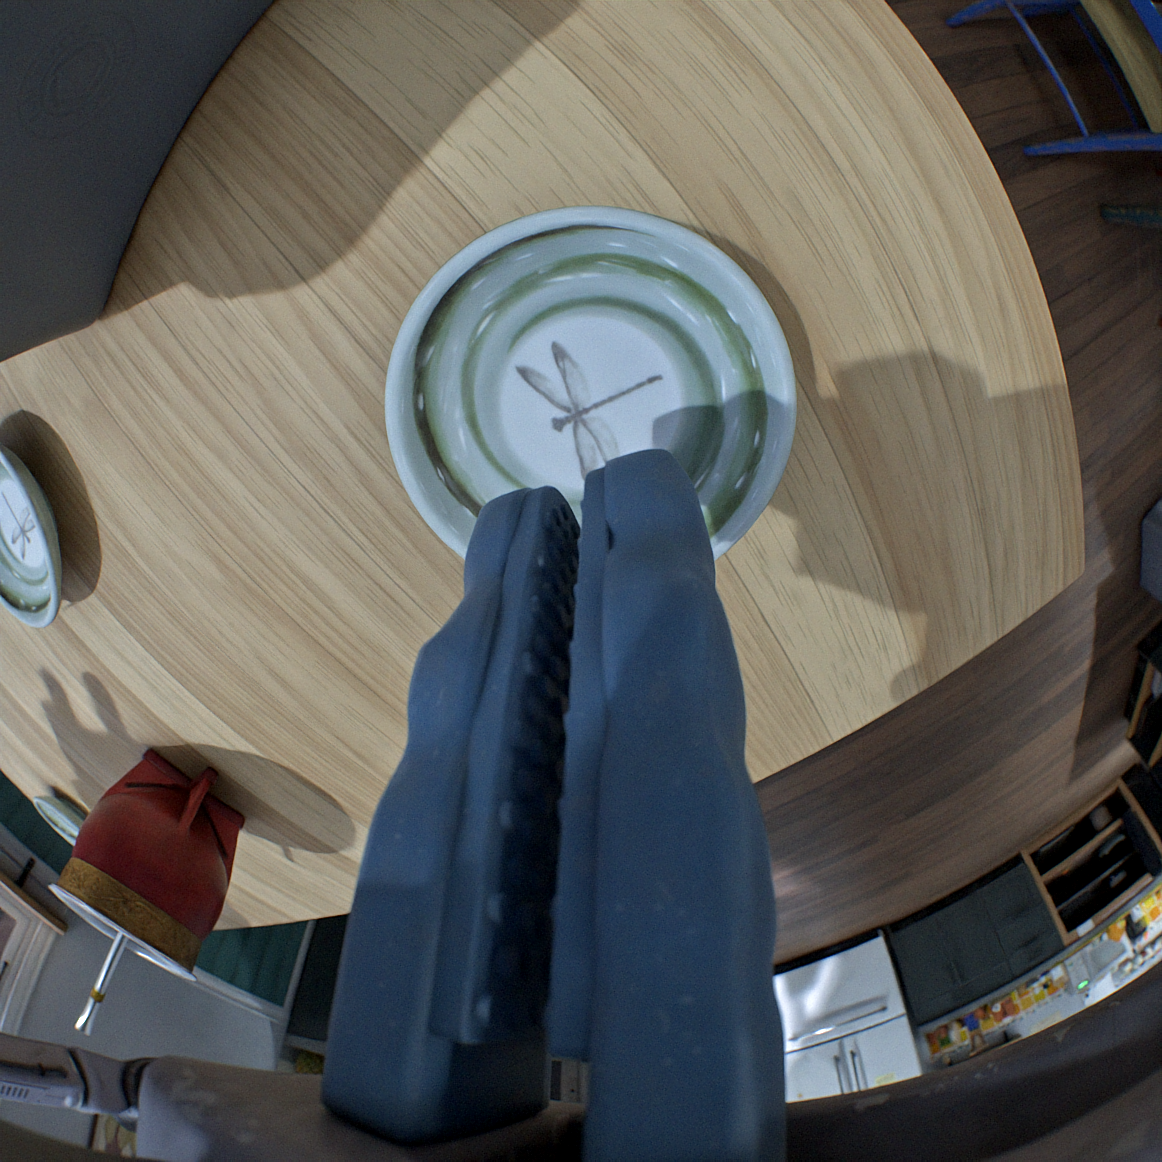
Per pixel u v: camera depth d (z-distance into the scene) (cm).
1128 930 131.0
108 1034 62.4
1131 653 133.3
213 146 7.9
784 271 10.7
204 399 12.2
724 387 11.4
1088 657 132.4
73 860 13.2
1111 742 169.7
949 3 32.1
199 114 7.1
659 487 6.2
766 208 9.8
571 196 9.9
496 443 12.4
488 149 9.1
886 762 154.2
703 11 6.6
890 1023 195.3
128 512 14.0
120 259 9.2
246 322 11.1
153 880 14.8
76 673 18.8
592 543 5.9
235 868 29.0
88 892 12.1
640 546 5.5
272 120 7.9
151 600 16.1
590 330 11.0
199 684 18.4
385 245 10.4
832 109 7.9
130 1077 18.0
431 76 7.8
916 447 13.0
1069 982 146.4
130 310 10.2
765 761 20.3
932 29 39.5
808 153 8.8
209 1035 92.6
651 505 6.0
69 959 68.9
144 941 12.6
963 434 12.6
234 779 22.2
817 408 12.6
